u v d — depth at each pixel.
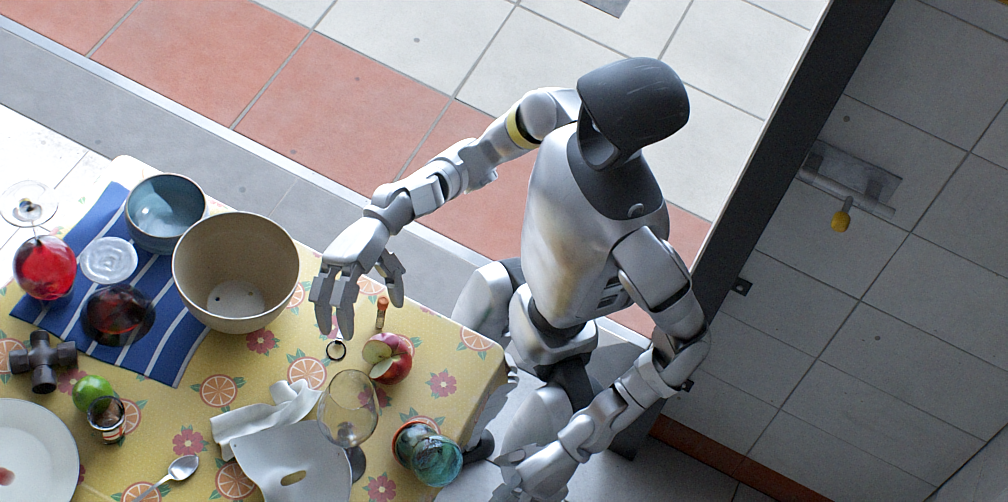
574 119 1.755
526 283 2.032
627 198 1.680
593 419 1.847
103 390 1.780
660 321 1.717
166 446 1.802
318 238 2.922
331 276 1.751
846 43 1.688
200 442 1.813
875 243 2.048
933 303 2.089
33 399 1.809
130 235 1.938
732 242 2.077
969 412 2.250
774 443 2.590
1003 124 1.769
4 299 1.887
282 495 1.765
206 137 3.028
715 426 2.641
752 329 2.351
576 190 1.702
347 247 1.726
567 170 1.717
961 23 1.681
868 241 2.052
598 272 1.712
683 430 2.706
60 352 1.821
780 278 2.212
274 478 1.772
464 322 2.160
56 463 1.754
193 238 1.881
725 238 2.078
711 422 2.637
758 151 1.903
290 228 2.925
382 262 1.770
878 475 2.510
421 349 1.951
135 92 3.068
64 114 3.000
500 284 2.091
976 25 1.676
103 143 2.973
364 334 1.950
